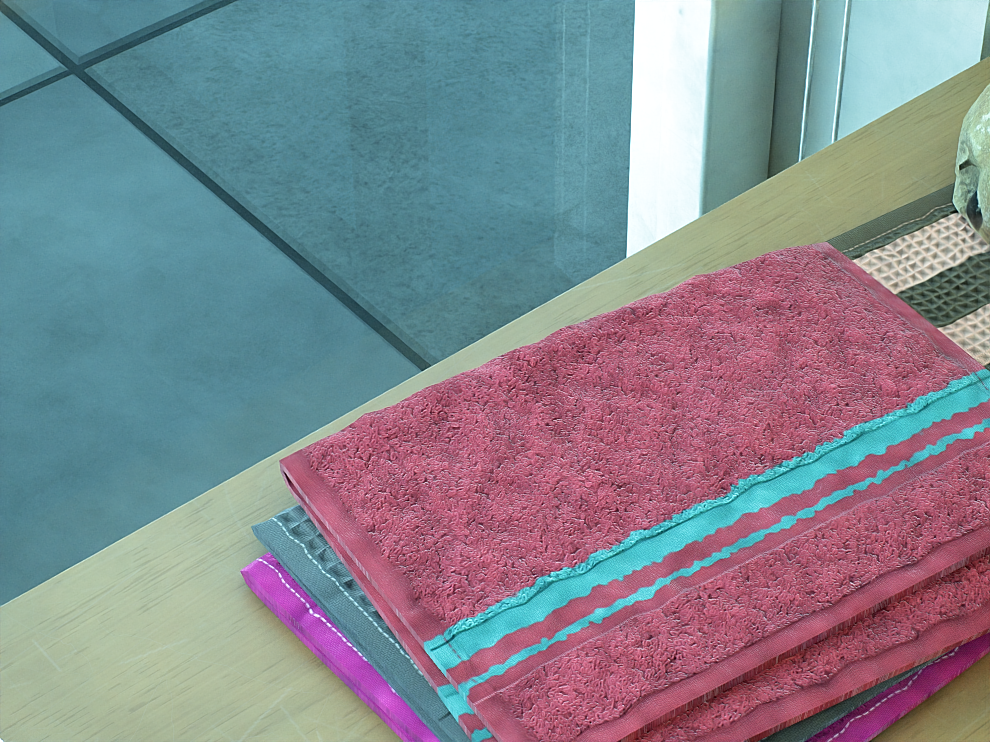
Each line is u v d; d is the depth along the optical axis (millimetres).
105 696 810
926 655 797
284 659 821
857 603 806
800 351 896
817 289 922
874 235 976
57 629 832
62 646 826
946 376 886
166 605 839
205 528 866
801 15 1211
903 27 1154
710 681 782
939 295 949
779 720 776
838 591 810
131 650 824
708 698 782
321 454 860
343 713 804
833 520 834
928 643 801
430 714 789
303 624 822
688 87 1228
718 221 988
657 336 903
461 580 817
